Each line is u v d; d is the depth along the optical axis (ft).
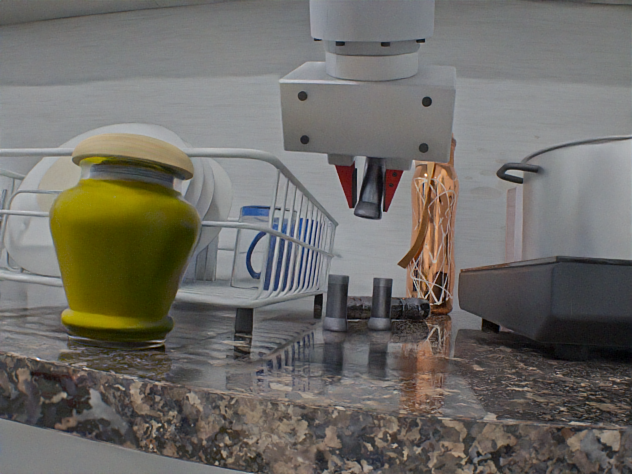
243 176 2.647
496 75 2.470
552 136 2.386
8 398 0.577
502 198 2.399
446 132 0.883
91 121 2.865
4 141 2.979
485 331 1.408
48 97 2.950
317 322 1.391
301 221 1.981
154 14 2.875
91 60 2.920
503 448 0.471
